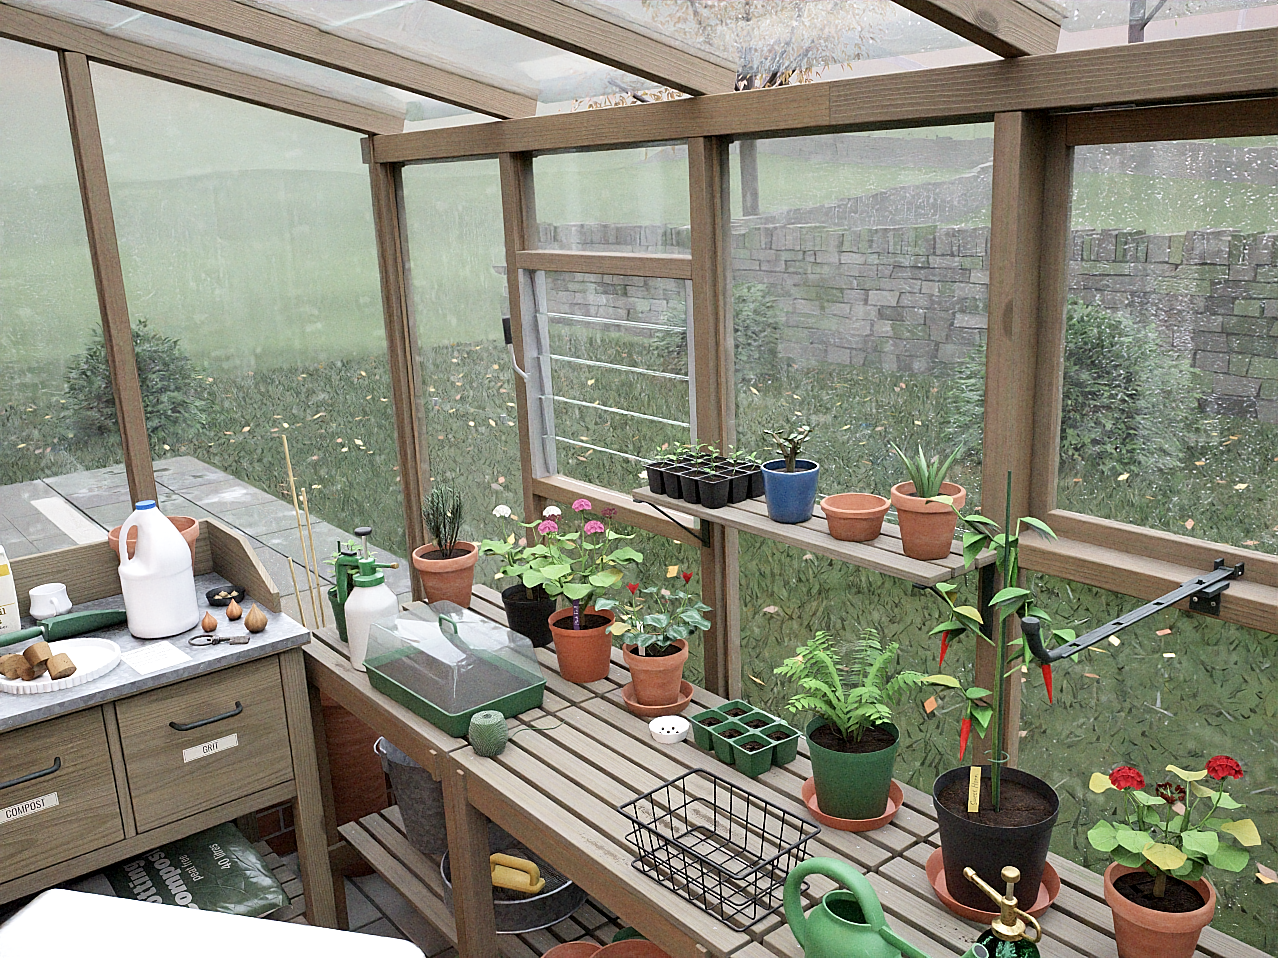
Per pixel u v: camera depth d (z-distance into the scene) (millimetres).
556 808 1928
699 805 1917
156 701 2385
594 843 1822
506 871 2606
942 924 1591
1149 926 1414
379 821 2911
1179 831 1460
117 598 2799
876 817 1841
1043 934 1561
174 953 1327
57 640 2549
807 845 1790
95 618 2564
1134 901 1456
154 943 1347
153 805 2420
